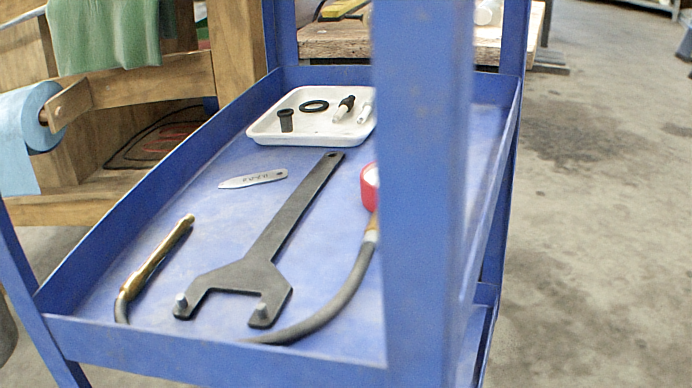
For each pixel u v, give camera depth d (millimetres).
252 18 633
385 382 314
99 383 990
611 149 1683
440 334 276
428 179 214
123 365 352
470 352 850
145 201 462
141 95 726
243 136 598
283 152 565
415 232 234
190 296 399
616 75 2253
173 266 433
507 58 609
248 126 616
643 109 1974
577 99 1976
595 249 1303
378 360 370
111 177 931
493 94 647
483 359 841
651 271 1261
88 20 553
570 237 1330
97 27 563
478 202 499
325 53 638
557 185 1495
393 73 181
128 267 434
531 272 1233
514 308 1154
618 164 1614
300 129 598
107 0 533
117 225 430
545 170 1550
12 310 1133
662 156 1687
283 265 433
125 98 730
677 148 1747
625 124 1843
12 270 293
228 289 405
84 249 392
